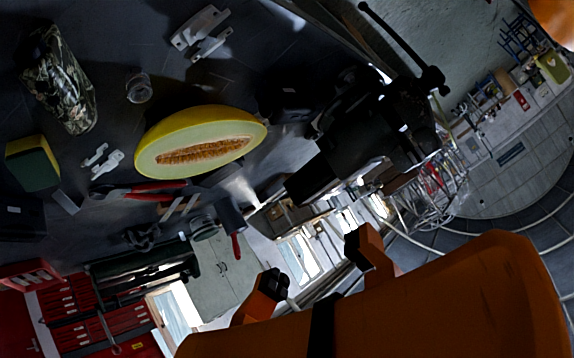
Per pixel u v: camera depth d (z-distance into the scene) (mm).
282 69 421
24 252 417
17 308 1627
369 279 93
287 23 327
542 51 2484
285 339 88
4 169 226
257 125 404
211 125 339
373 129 566
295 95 431
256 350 93
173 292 2964
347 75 508
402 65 2629
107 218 543
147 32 230
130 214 596
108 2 172
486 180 9034
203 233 867
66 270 671
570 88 5781
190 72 322
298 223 4668
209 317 2639
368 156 581
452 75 3972
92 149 330
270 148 700
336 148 633
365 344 64
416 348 52
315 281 4924
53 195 343
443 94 490
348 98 554
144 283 902
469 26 2427
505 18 2648
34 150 221
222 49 315
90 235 564
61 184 342
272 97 403
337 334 74
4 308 1486
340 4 1391
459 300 53
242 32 305
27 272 429
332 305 86
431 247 6978
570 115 6037
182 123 313
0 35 112
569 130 6165
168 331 2772
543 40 2917
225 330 121
